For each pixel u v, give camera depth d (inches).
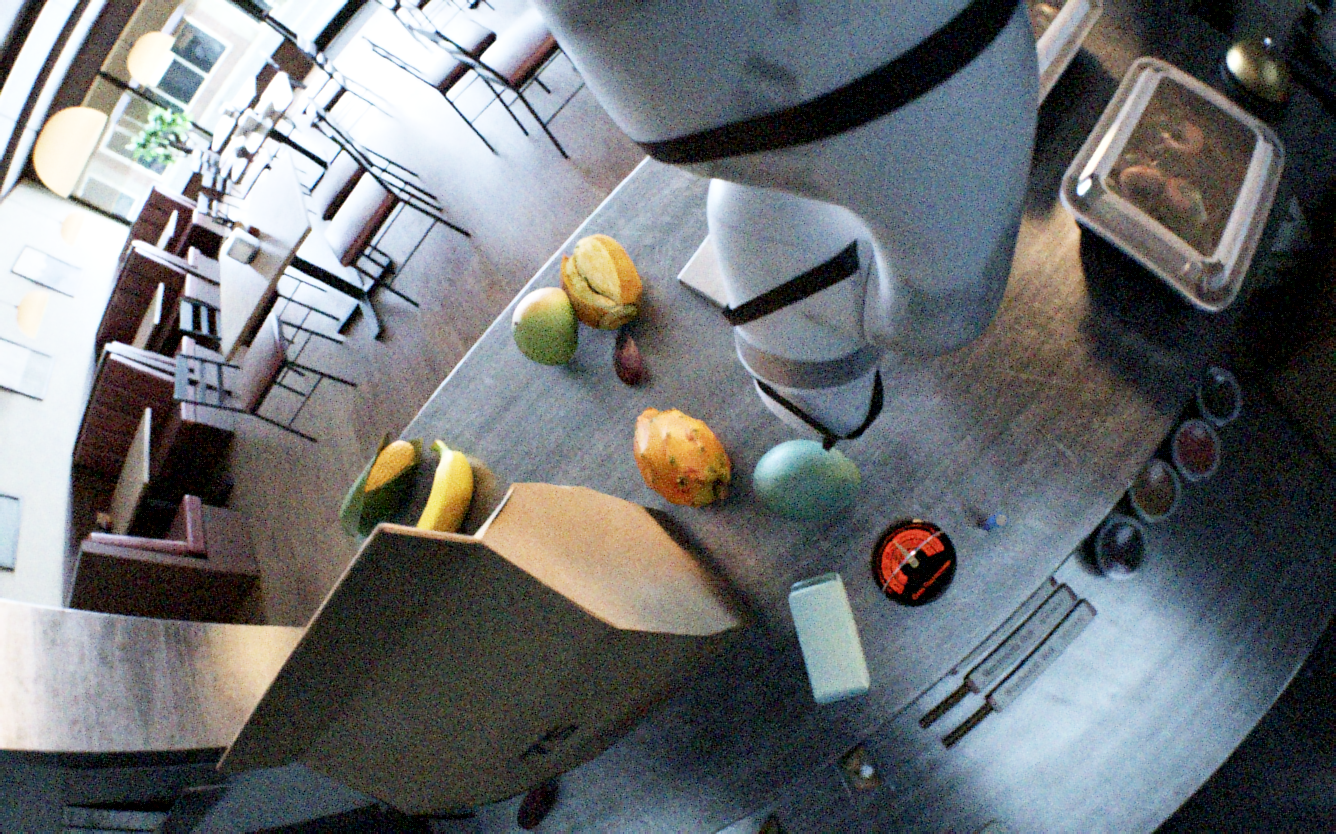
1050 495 11.72
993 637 17.43
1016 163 3.57
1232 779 21.47
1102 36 12.12
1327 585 8.47
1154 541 14.57
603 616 9.10
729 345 18.30
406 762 9.86
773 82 3.66
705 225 20.08
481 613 8.65
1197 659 12.08
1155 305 10.65
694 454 15.67
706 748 15.04
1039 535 11.65
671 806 14.99
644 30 3.68
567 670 9.27
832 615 13.15
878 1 2.80
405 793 10.21
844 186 4.17
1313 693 17.87
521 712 9.56
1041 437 12.19
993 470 12.80
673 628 10.50
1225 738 10.09
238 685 15.80
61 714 9.74
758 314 8.44
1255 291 12.78
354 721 9.26
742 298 8.56
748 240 7.43
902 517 13.94
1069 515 11.28
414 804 10.33
